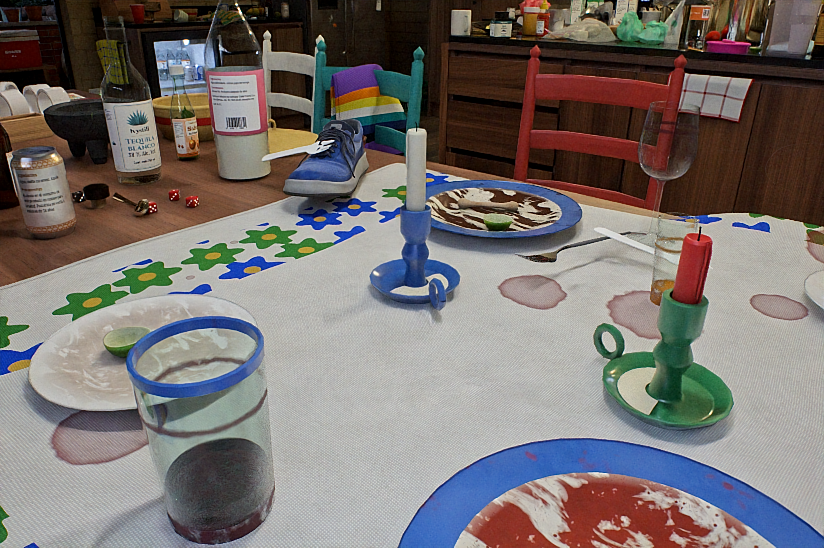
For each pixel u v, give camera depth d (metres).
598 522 0.379
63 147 1.355
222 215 0.935
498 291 0.699
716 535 0.362
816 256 0.781
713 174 2.162
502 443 0.460
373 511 0.397
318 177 0.911
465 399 0.511
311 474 0.428
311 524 0.386
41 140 1.423
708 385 0.514
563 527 0.376
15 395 0.499
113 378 0.520
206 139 1.417
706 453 0.450
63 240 0.835
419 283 0.688
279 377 0.537
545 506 0.384
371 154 1.304
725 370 0.552
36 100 1.610
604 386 0.529
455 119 2.813
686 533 0.368
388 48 6.687
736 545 0.354
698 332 0.465
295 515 0.393
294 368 0.551
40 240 0.835
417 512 0.366
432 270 0.732
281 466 0.435
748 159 2.072
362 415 0.490
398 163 1.200
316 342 0.593
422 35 6.376
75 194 0.982
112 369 0.533
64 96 1.592
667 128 1.389
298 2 4.920
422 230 0.658
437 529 0.357
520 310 0.657
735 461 0.442
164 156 1.279
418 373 0.545
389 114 1.642
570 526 0.377
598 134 2.393
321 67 1.668
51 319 0.626
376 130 1.608
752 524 0.361
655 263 0.777
